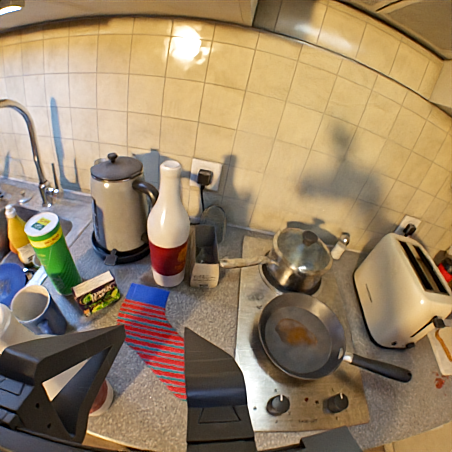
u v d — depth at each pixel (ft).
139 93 1.561
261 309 1.591
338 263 2.229
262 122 1.688
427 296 1.170
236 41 1.315
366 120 1.587
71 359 0.227
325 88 1.477
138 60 1.395
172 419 0.904
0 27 0.909
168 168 1.076
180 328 1.354
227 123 1.709
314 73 1.417
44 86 1.447
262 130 1.729
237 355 1.274
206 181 1.921
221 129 1.742
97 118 1.680
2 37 1.067
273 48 1.332
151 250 1.372
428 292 1.203
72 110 1.618
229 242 2.129
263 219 2.271
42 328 0.835
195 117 1.687
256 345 1.354
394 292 1.406
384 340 1.411
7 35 1.069
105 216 1.414
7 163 1.938
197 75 1.480
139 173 1.400
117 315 1.299
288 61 1.382
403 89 1.376
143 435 0.796
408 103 1.436
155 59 1.397
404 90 1.379
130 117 1.686
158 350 1.184
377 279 1.650
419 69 1.246
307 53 1.331
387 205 2.062
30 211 1.802
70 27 1.159
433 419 0.973
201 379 0.197
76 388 0.246
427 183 1.856
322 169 1.897
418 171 1.794
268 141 1.782
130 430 0.797
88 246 1.670
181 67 1.442
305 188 2.026
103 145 1.842
